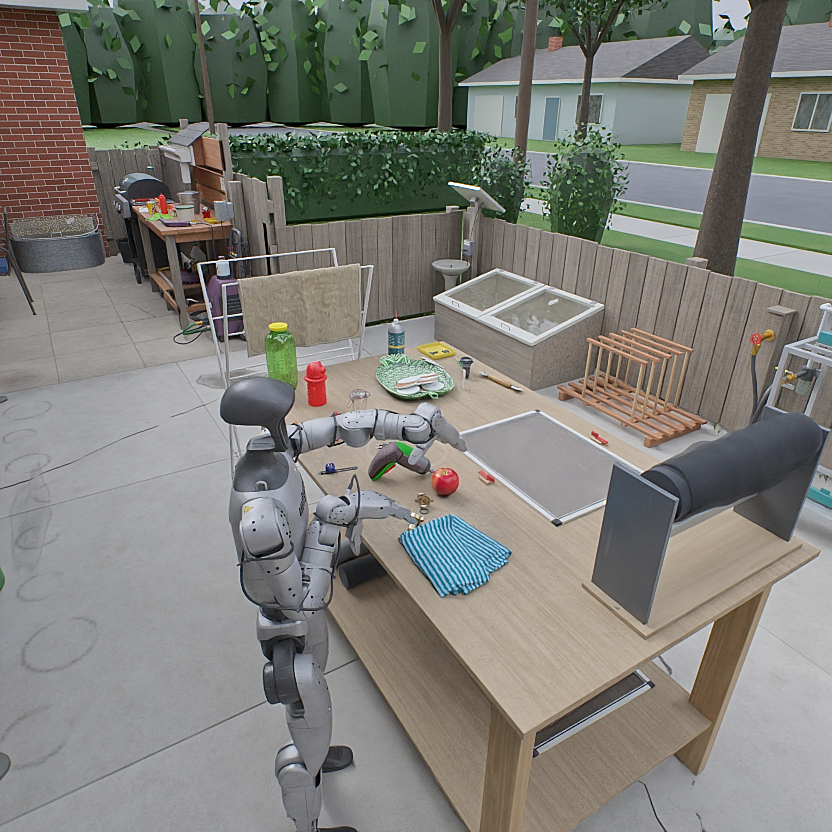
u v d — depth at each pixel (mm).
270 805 1712
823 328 2814
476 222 5170
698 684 1708
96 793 1737
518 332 4154
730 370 3545
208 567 2583
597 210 7708
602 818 1689
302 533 1197
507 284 5057
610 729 1675
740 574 1313
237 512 1123
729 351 3523
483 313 4499
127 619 2320
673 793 1752
